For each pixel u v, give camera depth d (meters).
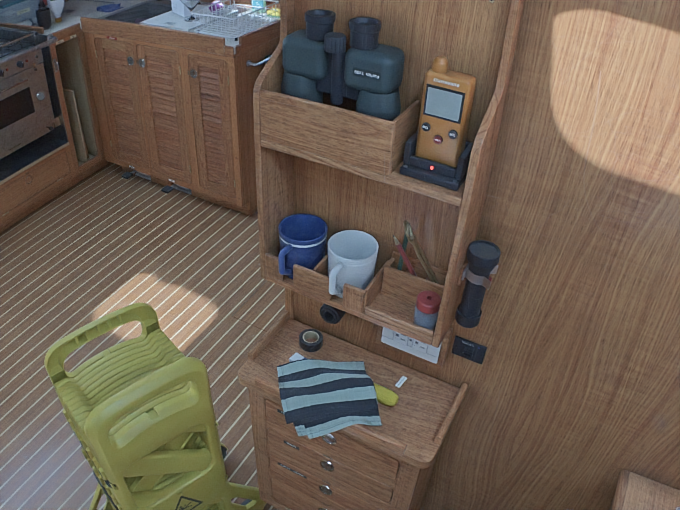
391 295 1.000
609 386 0.930
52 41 2.530
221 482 1.480
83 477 1.794
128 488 1.228
